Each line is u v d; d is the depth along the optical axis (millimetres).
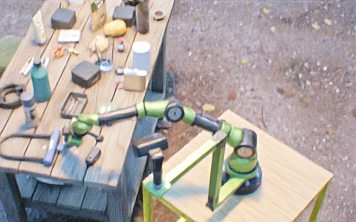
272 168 2353
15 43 3186
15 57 2617
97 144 2267
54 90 2488
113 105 2378
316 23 4154
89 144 2266
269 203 2231
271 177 2321
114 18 2756
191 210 2200
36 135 2265
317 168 2359
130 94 2468
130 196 2754
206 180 2302
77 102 2421
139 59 2503
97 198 2740
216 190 2037
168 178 1725
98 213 2710
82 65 2499
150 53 2659
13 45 3174
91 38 2725
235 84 3676
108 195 2450
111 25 2694
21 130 2306
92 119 1988
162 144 1627
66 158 2213
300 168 2357
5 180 2509
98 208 2700
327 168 3221
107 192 2436
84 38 2724
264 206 2221
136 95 2464
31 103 2225
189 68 3771
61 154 2226
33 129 2312
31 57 2619
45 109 2405
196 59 3839
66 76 2536
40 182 2774
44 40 2665
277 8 4266
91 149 2248
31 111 2249
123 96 2458
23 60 2603
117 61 2615
